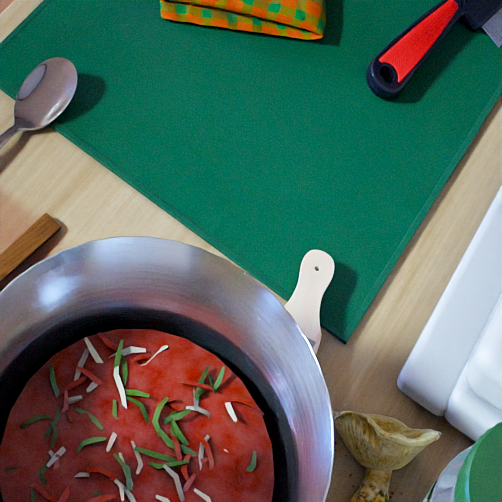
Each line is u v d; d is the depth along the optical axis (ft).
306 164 2.375
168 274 1.954
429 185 2.429
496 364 1.995
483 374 2.013
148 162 2.282
